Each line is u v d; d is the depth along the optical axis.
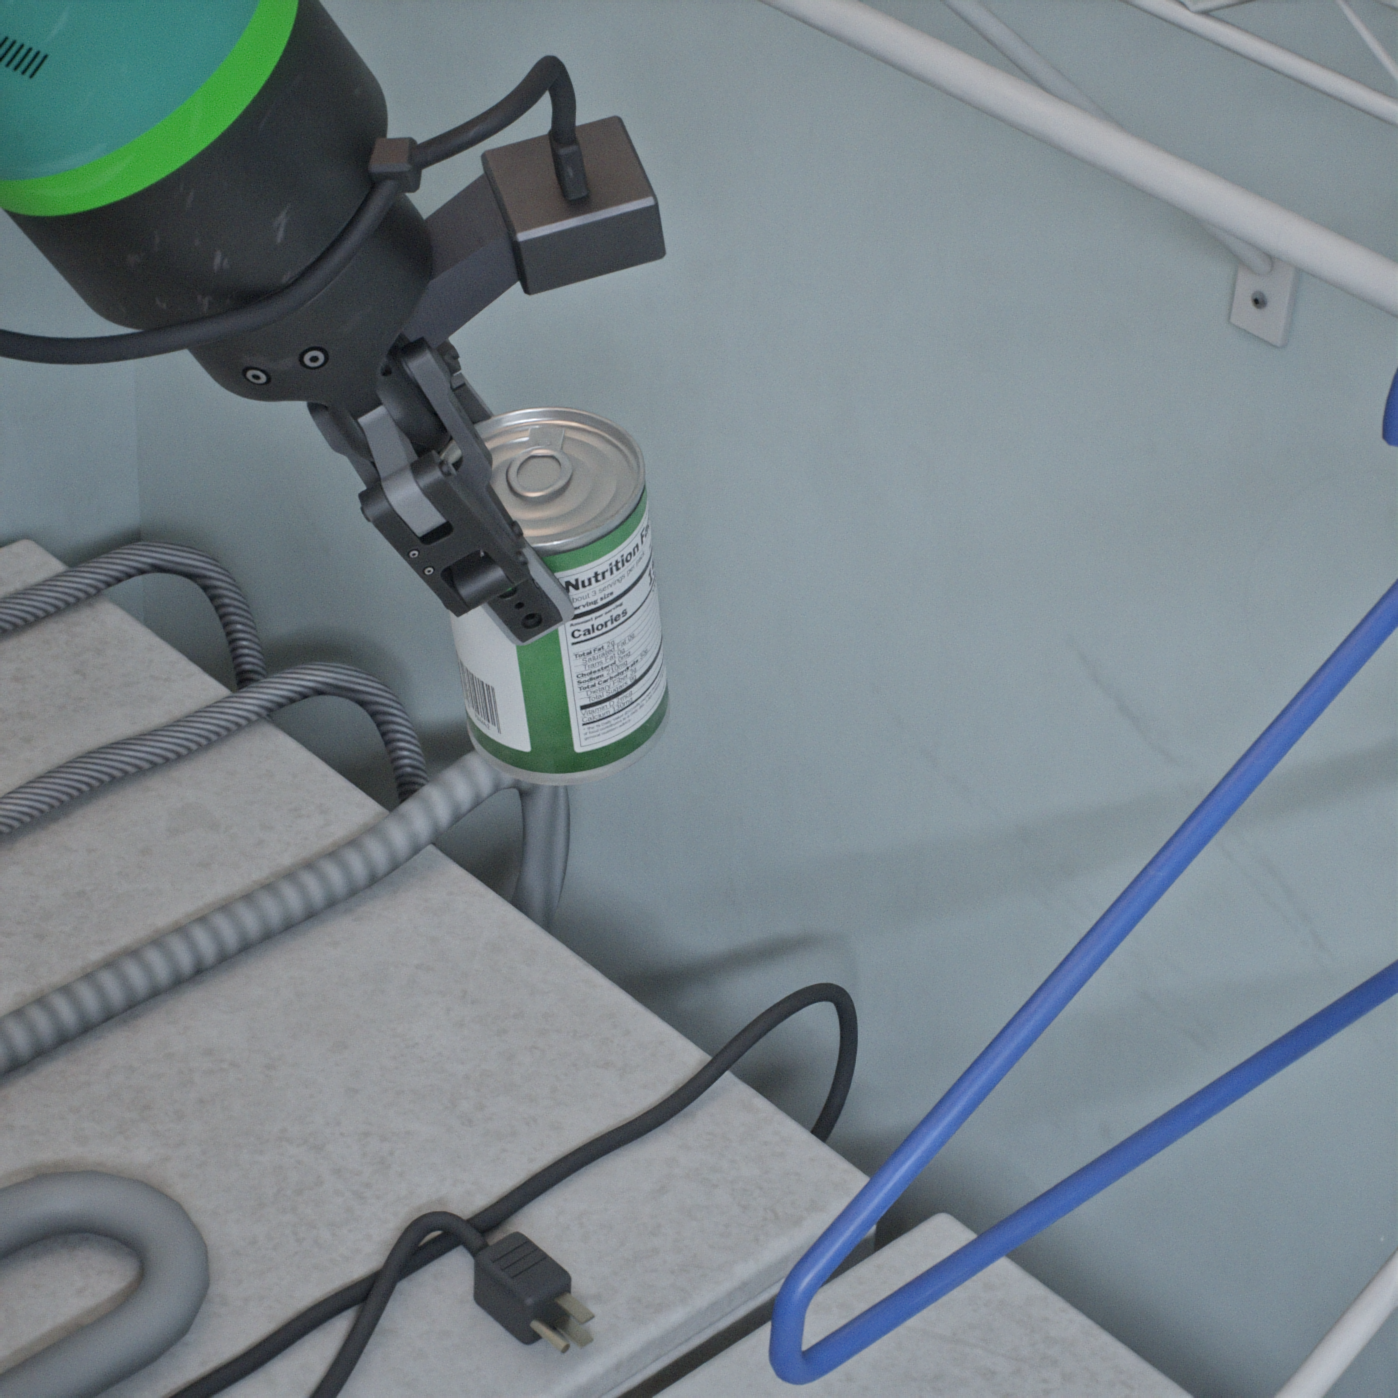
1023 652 1.448
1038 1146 1.562
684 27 1.461
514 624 1.039
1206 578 1.354
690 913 1.697
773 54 1.426
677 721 1.646
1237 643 1.354
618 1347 1.334
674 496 1.584
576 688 1.085
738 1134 1.431
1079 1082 1.524
